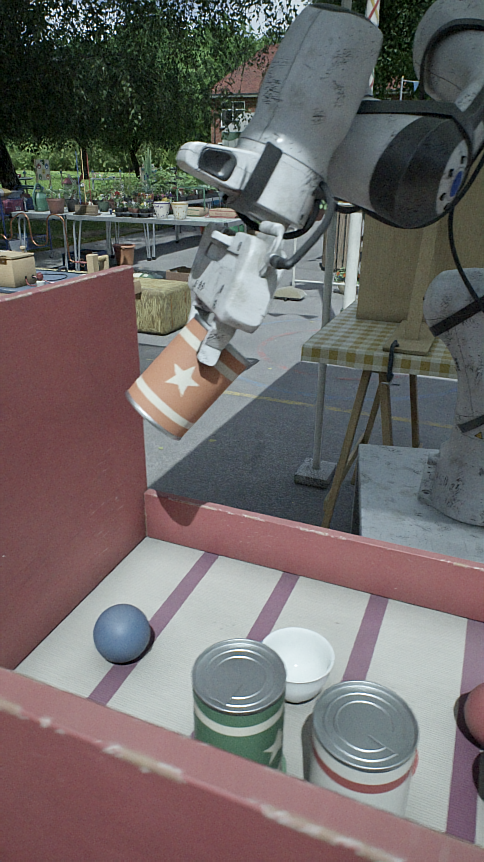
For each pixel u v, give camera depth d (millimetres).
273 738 463
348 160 572
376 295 1944
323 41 495
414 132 536
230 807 177
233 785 179
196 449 2783
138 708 567
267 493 2419
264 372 3813
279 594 718
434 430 3006
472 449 943
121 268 669
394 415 3180
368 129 558
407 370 1623
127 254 7539
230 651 494
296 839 171
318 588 729
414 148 532
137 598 710
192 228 12020
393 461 1174
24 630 613
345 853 165
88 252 7385
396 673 609
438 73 674
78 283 602
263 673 473
